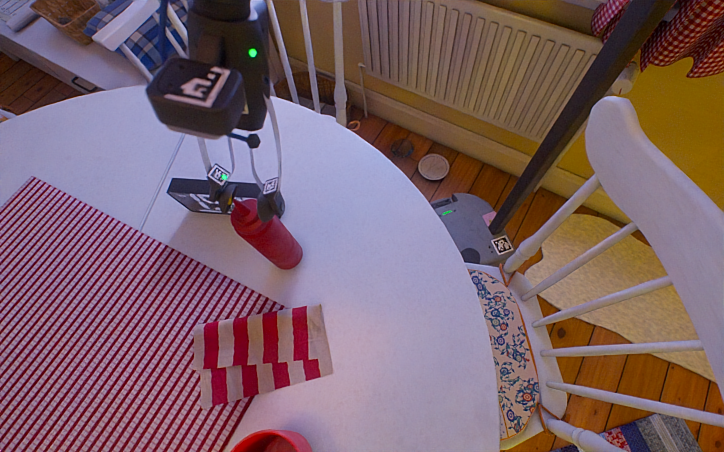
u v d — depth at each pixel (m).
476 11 0.923
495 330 0.787
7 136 0.735
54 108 0.759
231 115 0.232
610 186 0.509
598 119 0.494
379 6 1.074
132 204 0.647
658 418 1.087
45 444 0.493
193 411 0.497
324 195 0.630
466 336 0.518
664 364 1.152
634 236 1.335
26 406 0.515
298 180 0.646
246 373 0.512
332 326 0.535
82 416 0.504
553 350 0.730
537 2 0.880
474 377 0.495
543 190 1.437
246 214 0.419
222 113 0.222
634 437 1.071
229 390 0.504
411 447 0.465
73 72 1.221
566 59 0.902
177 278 0.580
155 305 0.564
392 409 0.485
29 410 0.512
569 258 1.305
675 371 1.142
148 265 0.593
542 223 1.379
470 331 0.520
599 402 1.120
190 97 0.219
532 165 0.825
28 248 0.621
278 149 0.342
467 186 1.466
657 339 1.176
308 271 0.574
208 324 0.535
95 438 0.492
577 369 1.162
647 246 1.307
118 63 1.225
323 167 0.655
